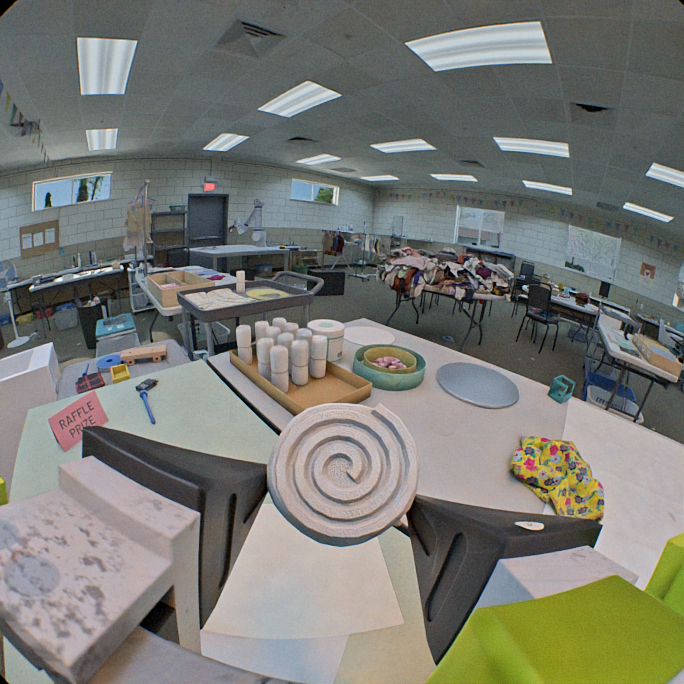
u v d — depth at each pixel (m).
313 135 4.187
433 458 0.509
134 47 0.968
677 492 0.289
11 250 2.477
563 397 0.693
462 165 4.945
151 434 0.476
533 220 5.984
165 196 4.722
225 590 0.237
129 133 2.748
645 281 4.142
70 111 1.435
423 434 0.579
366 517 0.061
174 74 1.614
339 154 5.415
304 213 7.557
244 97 2.509
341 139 4.372
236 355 0.818
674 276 3.476
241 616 0.209
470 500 0.408
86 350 2.245
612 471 0.415
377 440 0.072
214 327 2.595
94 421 0.440
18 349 1.952
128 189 4.044
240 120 3.269
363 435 0.071
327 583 0.271
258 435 0.535
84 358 2.084
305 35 1.366
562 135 2.216
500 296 2.501
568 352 3.408
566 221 5.343
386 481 0.065
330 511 0.060
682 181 1.439
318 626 0.213
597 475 0.415
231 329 3.159
